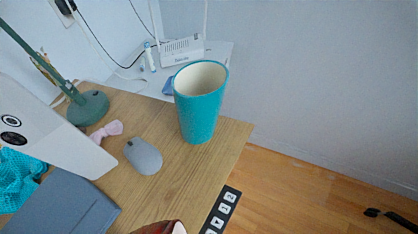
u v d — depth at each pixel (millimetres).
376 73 406
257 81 624
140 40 570
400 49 343
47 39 345
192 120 168
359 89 460
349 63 422
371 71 408
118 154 258
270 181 867
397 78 389
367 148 606
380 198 706
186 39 439
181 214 192
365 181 742
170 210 197
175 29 611
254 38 498
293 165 870
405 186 641
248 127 217
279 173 872
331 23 374
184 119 174
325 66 460
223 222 198
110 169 246
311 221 744
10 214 267
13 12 280
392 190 694
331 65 449
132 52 567
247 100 733
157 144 246
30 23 308
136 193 219
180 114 172
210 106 148
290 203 798
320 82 505
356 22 348
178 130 247
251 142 981
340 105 530
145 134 261
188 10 526
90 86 373
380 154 595
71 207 211
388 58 368
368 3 313
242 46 539
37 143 142
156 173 224
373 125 522
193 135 199
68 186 228
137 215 206
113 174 243
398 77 386
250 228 799
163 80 436
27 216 226
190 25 568
